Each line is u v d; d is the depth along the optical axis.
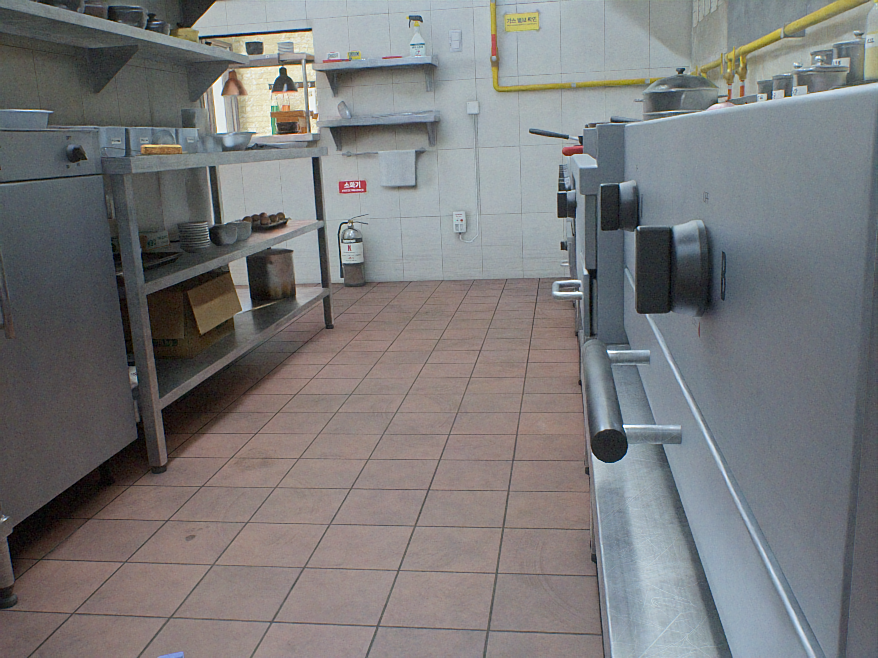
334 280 5.299
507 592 1.589
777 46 2.826
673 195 0.528
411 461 2.267
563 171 2.818
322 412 2.723
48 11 2.275
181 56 3.537
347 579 1.666
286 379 3.134
